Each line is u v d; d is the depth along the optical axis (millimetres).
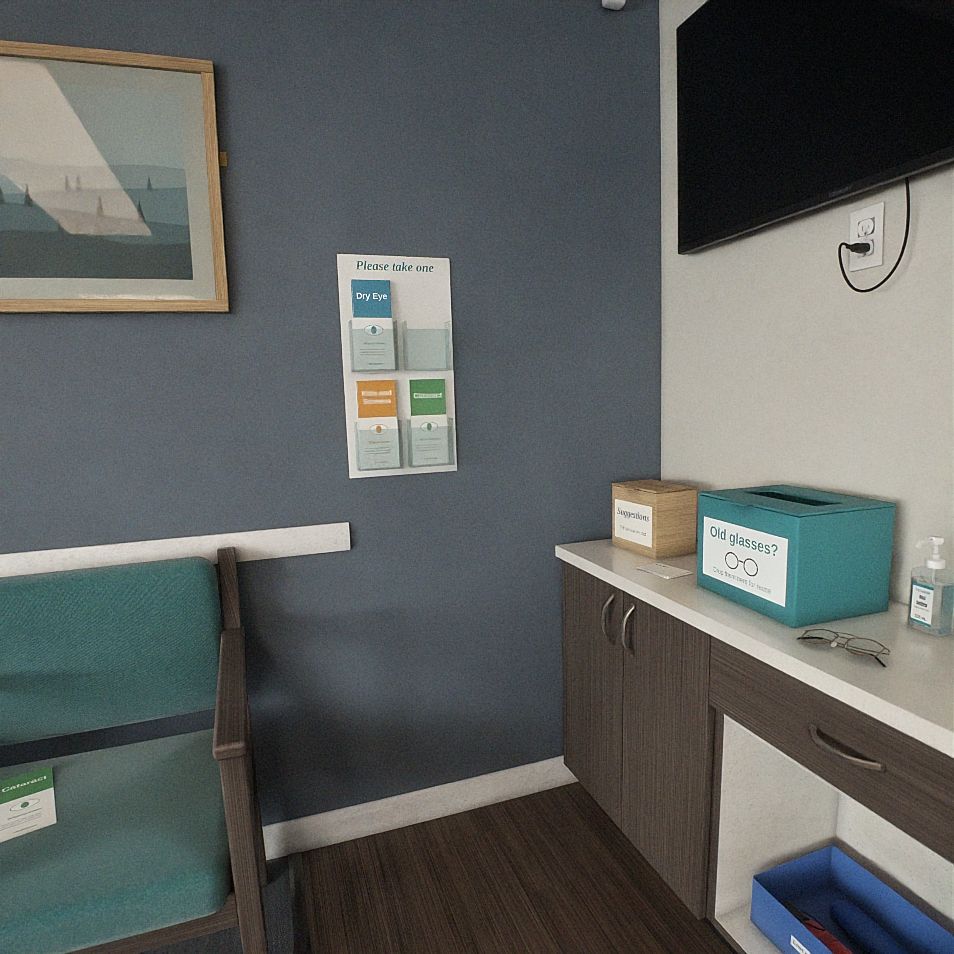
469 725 1696
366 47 1398
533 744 1773
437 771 1680
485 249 1551
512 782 1751
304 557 1491
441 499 1591
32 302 1221
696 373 1624
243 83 1322
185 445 1372
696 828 1184
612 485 1758
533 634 1729
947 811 711
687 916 1321
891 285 1093
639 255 1700
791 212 1202
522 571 1694
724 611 1113
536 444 1662
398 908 1375
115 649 1254
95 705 1275
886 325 1109
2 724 1219
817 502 1214
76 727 1280
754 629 1022
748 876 1198
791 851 1231
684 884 1233
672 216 1663
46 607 1187
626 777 1426
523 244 1583
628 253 1688
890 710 759
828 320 1227
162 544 1367
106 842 967
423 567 1596
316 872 1491
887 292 1102
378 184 1445
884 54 987
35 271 1225
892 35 970
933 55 912
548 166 1581
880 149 1013
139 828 1000
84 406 1296
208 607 1314
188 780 1142
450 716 1673
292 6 1335
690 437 1668
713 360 1558
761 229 1372
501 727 1730
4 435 1251
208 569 1300
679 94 1481
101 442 1315
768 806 1191
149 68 1246
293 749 1537
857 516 1028
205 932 935
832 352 1224
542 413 1657
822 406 1258
